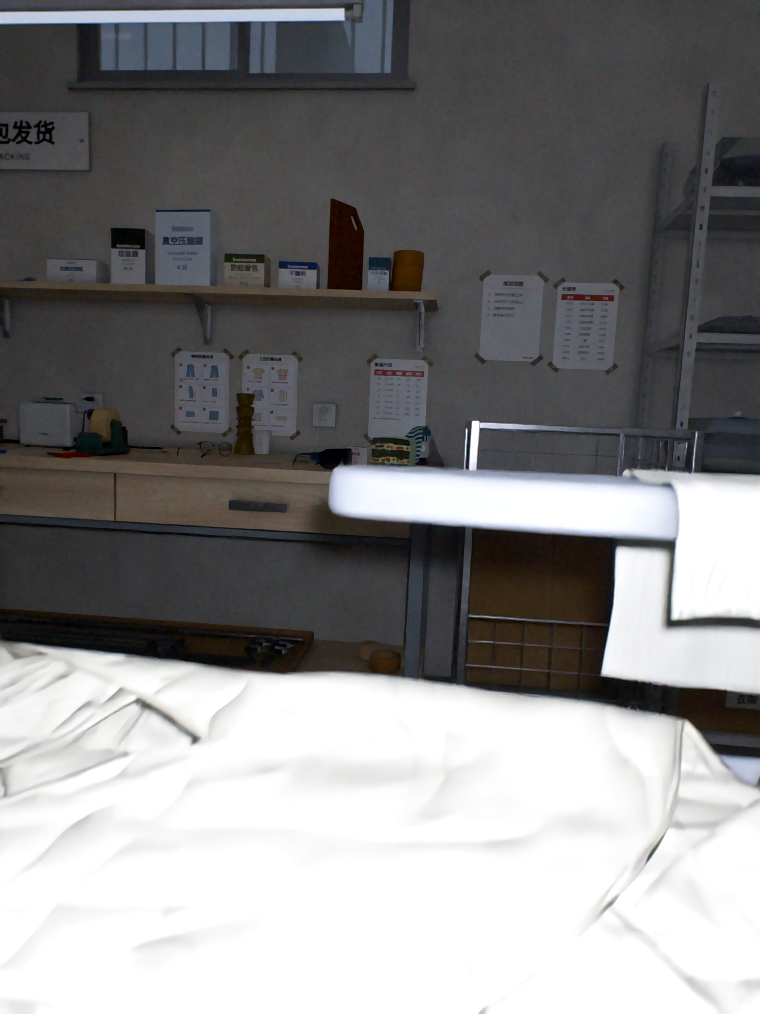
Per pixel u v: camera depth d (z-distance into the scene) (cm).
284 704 35.7
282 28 247.6
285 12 191.7
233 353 256.3
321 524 187.3
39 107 252.5
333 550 261.6
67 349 262.4
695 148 232.5
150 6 195.1
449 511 39.5
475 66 236.2
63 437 229.5
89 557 271.7
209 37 248.0
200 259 235.0
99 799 29.2
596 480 41.4
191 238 234.7
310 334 252.7
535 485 38.5
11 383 266.3
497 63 235.4
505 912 24.0
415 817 29.3
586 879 26.2
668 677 48.8
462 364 248.6
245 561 265.6
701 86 230.0
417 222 244.2
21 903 23.2
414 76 238.5
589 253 239.8
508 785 32.6
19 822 27.2
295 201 247.5
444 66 237.2
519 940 22.8
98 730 36.0
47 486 193.8
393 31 243.2
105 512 193.0
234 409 258.9
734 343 197.0
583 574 240.1
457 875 25.7
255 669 222.6
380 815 29.4
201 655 226.1
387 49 245.0
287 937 22.2
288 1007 19.6
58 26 248.3
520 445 250.0
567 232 239.7
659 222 234.5
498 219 241.4
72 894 23.8
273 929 22.5
